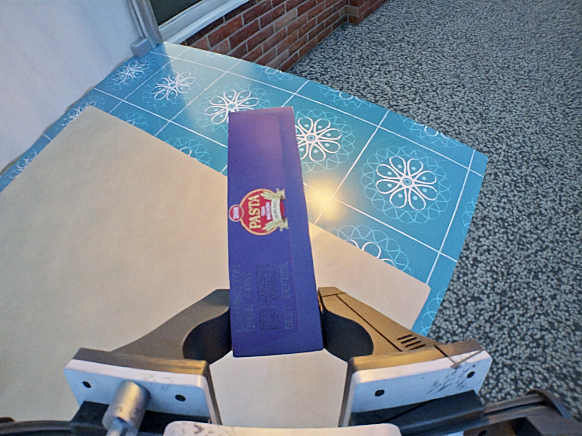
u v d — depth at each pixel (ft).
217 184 1.527
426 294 1.208
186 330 0.351
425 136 1.632
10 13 1.431
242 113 0.558
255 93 1.864
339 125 1.690
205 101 1.858
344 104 1.776
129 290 1.273
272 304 0.415
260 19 4.348
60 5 1.573
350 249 1.327
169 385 0.223
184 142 1.691
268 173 0.501
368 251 1.321
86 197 1.545
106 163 1.657
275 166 0.506
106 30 1.971
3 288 1.282
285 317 0.407
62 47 1.743
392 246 1.326
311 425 0.988
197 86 1.946
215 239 1.381
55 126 1.912
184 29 3.375
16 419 0.984
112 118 1.862
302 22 5.352
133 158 1.658
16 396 1.028
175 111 1.833
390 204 1.429
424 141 1.614
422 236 1.340
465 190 1.448
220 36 3.867
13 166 1.746
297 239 0.455
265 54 4.976
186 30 3.353
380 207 1.424
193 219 1.437
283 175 0.499
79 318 1.206
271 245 0.450
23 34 1.512
